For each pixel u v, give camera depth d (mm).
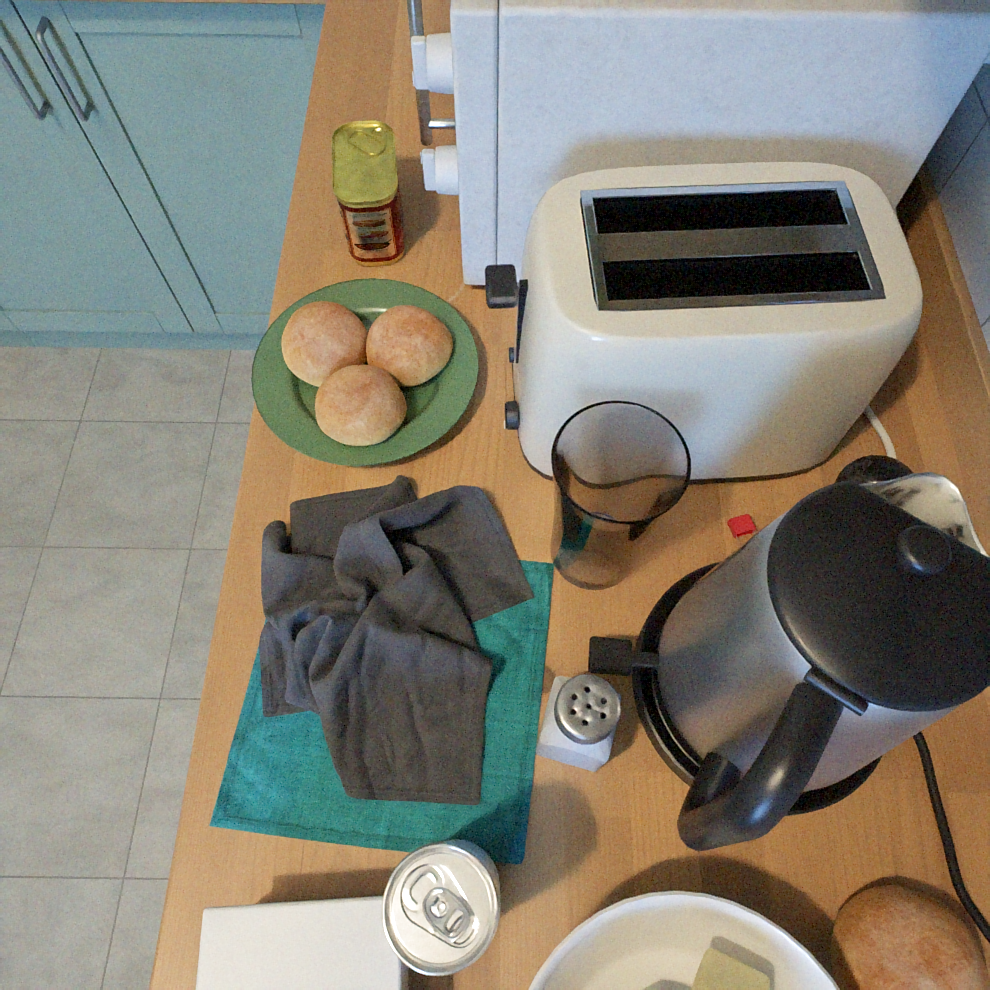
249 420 1726
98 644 1499
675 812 527
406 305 665
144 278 1493
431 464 646
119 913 1297
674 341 471
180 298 1544
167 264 1457
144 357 1800
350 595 571
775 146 570
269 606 563
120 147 1221
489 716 554
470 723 549
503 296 518
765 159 581
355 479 639
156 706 1448
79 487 1649
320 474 641
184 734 1426
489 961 488
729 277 516
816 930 497
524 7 484
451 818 523
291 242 754
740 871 512
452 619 570
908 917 457
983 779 538
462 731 546
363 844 516
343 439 622
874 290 485
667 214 536
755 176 530
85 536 1599
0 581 1555
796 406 533
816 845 519
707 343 473
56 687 1462
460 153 581
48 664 1481
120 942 1278
